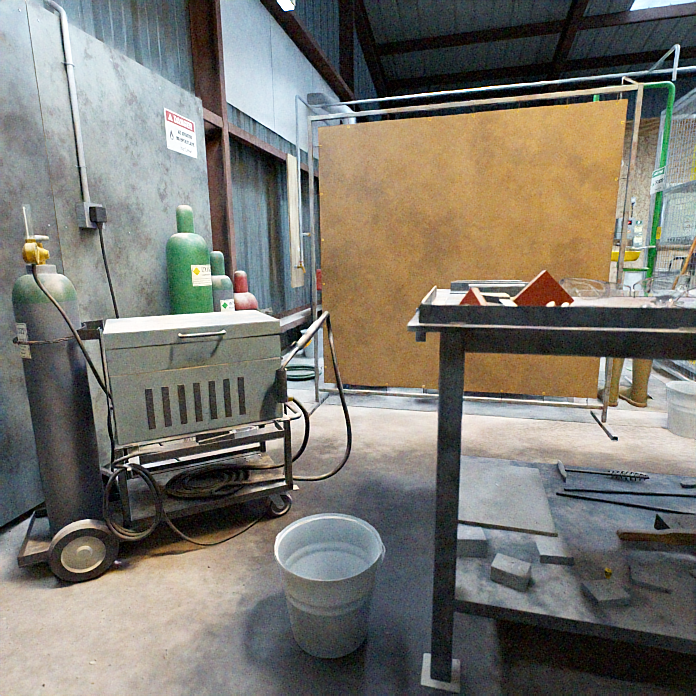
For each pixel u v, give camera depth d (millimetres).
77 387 1484
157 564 1531
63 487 1501
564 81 4094
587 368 2620
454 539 1007
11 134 1675
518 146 2478
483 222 2599
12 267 1698
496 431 2620
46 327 1397
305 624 1143
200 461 1975
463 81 9301
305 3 5172
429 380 2874
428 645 1198
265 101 4119
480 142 2522
